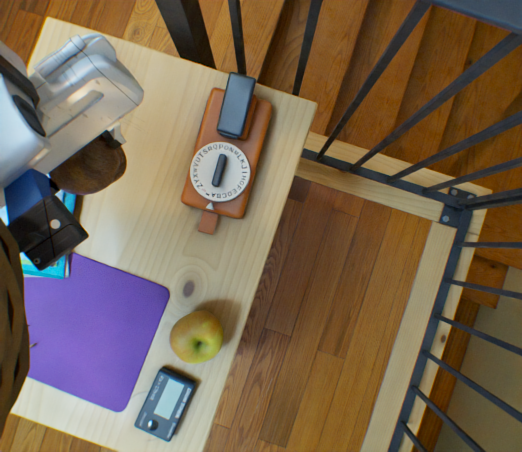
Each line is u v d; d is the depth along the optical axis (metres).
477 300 2.686
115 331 0.632
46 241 0.288
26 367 0.230
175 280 0.638
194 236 0.642
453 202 1.225
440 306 1.211
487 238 2.504
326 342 1.288
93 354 0.630
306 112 0.651
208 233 0.627
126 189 0.645
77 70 0.363
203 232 0.628
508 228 2.507
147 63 0.654
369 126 1.723
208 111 0.621
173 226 0.642
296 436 1.275
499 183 2.318
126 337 0.631
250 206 0.644
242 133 0.590
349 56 1.532
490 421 2.369
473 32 1.949
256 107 0.621
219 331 0.584
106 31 1.330
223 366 0.633
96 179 0.461
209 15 1.333
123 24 1.331
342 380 1.283
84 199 0.644
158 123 0.649
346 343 1.288
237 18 0.577
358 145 1.719
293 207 1.306
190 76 0.653
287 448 1.273
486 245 1.051
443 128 1.926
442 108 1.930
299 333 1.289
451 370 1.021
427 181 1.307
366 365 1.285
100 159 0.457
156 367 0.633
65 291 0.634
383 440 1.271
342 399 1.280
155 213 0.643
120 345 0.631
